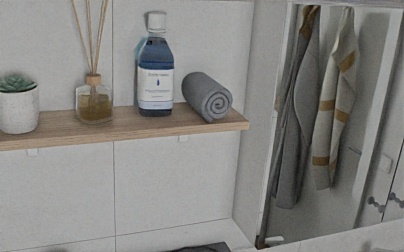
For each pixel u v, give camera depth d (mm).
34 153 967
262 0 976
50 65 910
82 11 890
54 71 917
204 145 1119
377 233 1519
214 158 1145
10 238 1032
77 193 1048
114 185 1074
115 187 1077
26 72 898
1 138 799
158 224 1166
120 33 935
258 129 1048
